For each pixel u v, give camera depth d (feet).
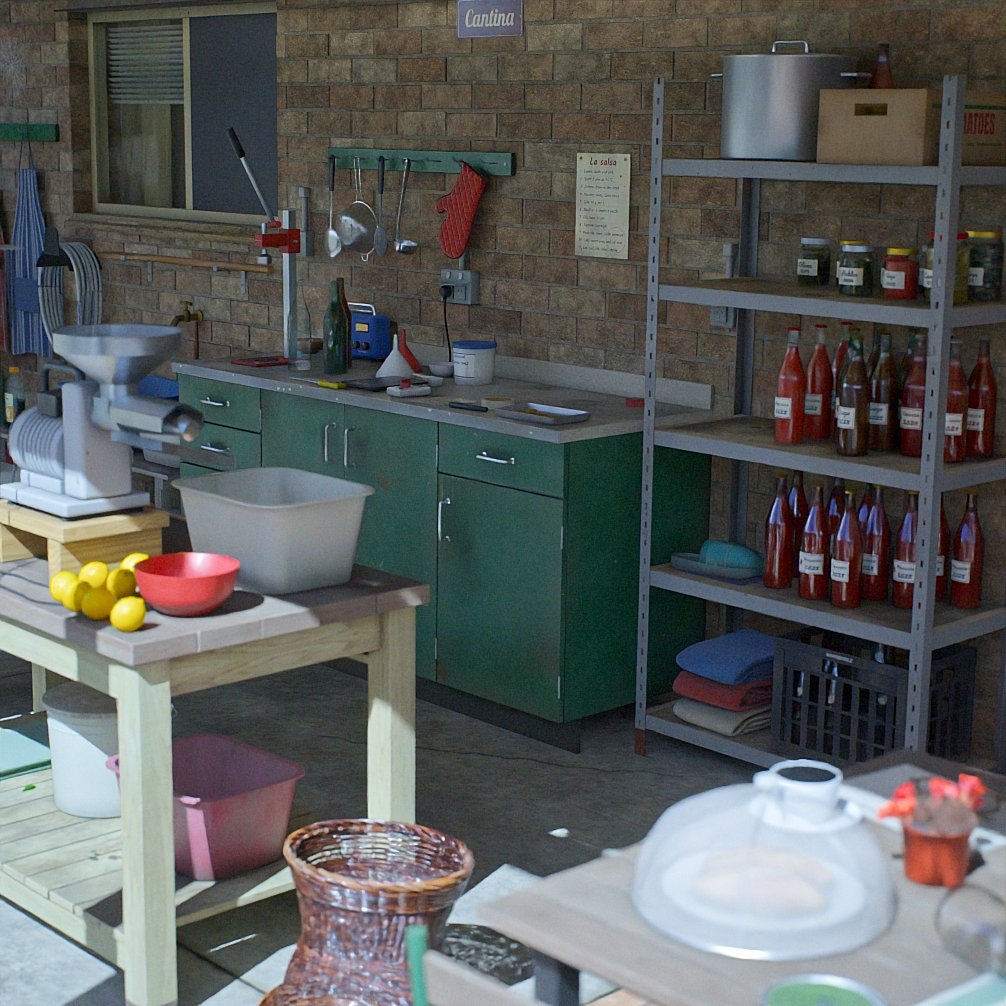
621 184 17.701
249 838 12.420
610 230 17.878
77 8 24.303
